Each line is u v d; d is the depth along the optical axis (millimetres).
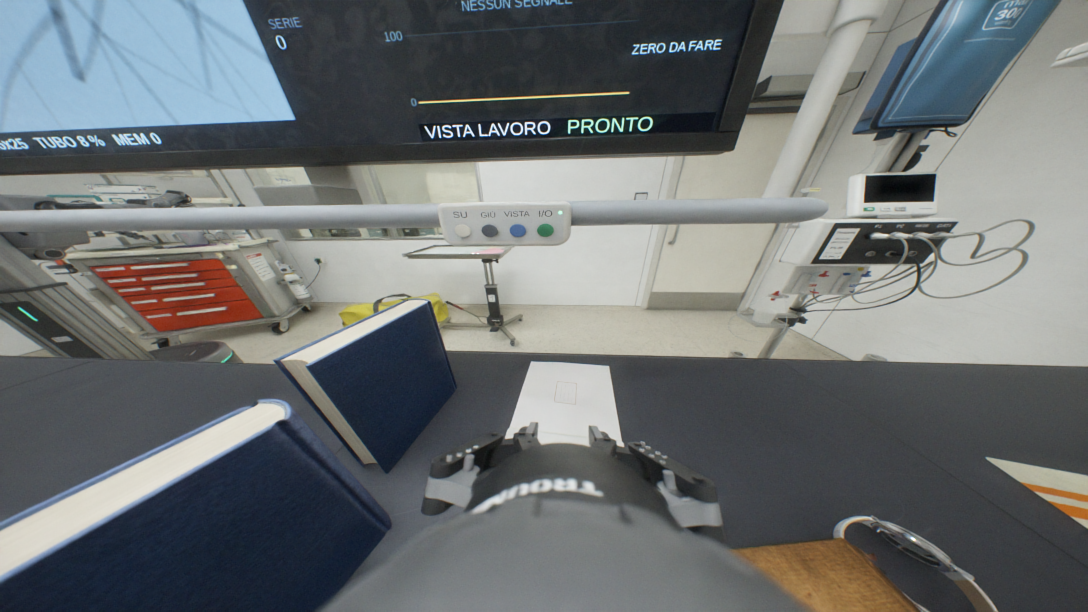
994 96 1051
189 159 373
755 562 188
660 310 2444
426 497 112
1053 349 919
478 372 470
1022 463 291
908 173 617
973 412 363
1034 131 961
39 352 1804
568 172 1868
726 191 1869
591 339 1918
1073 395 392
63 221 347
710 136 317
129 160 379
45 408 398
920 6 1270
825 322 1699
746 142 1702
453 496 108
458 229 304
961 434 329
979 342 1080
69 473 296
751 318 881
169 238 2389
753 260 2138
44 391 437
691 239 2077
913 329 1280
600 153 335
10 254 953
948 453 304
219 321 1895
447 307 2597
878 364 478
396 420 295
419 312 314
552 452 85
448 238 317
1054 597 192
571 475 68
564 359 509
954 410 367
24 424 368
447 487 111
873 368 466
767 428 343
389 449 289
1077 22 884
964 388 411
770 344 991
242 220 330
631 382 437
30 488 281
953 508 249
